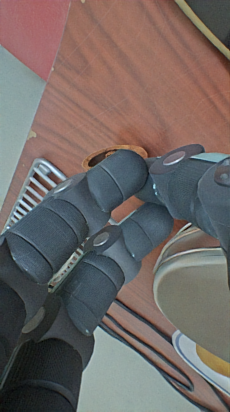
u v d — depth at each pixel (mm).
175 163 93
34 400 61
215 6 114
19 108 685
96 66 164
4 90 684
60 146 229
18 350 73
